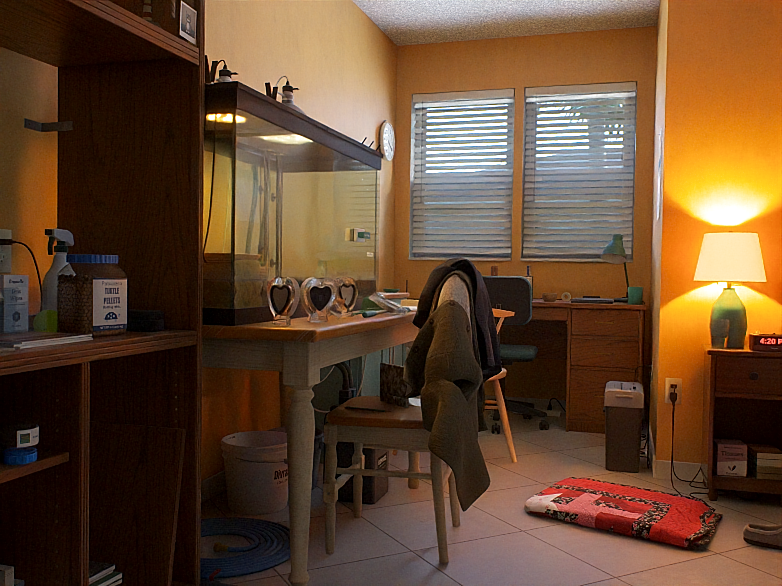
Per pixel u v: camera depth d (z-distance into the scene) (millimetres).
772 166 3231
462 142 5186
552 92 4969
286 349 2018
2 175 1973
